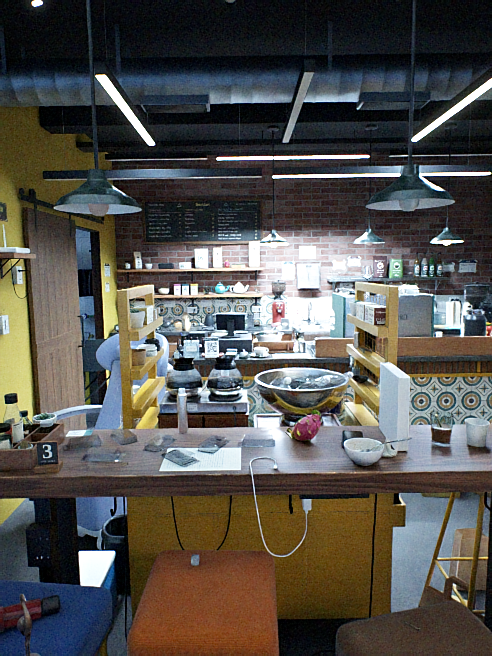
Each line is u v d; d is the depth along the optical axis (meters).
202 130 3.866
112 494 1.336
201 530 1.972
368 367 2.021
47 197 3.815
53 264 3.800
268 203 5.782
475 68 2.658
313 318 5.954
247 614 1.200
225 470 1.354
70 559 1.628
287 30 2.723
